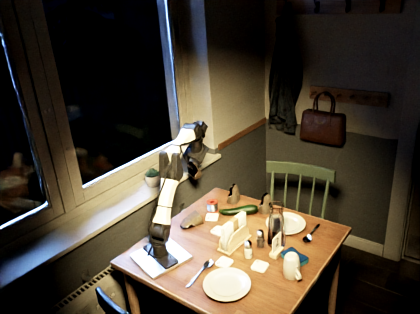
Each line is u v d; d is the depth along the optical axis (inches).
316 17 97.66
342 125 99.49
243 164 112.17
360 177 105.89
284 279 62.60
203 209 83.46
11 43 60.77
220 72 94.96
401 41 88.28
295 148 114.82
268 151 120.98
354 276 103.67
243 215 71.34
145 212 83.30
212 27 89.25
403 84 91.22
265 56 109.96
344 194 110.61
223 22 92.13
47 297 67.67
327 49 98.87
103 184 80.69
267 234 73.86
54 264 67.52
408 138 94.32
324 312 93.35
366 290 98.87
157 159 92.19
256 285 61.79
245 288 60.47
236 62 99.56
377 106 95.84
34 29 63.32
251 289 61.07
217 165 101.67
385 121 96.67
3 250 66.06
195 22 88.60
